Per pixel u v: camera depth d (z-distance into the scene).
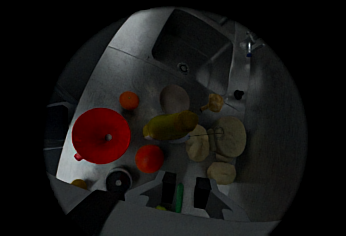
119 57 0.326
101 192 0.050
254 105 0.473
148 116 0.356
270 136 0.376
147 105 0.356
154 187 0.073
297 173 0.265
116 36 0.321
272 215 0.288
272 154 0.353
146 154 0.279
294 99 0.318
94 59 1.048
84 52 1.003
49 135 0.714
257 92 0.473
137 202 0.058
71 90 0.973
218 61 0.621
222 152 0.404
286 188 0.282
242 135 0.441
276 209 0.285
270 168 0.346
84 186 0.278
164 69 0.379
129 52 0.337
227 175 0.406
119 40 0.325
